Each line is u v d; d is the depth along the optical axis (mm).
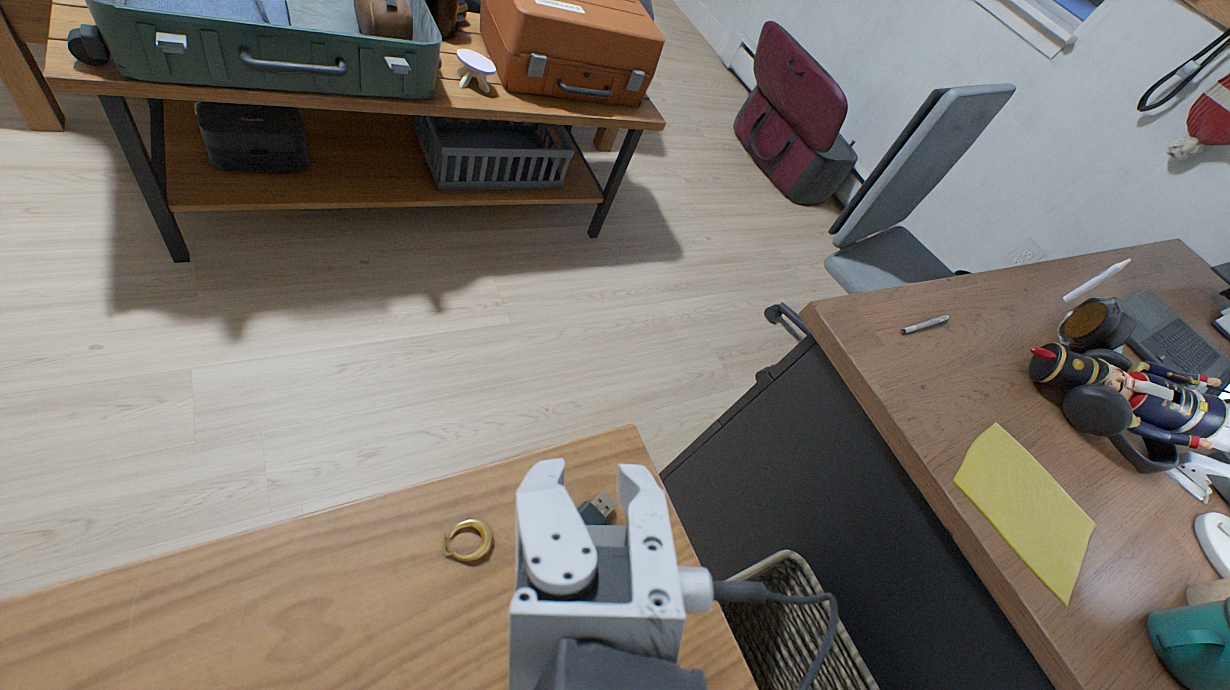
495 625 257
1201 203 1564
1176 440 757
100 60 862
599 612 111
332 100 1036
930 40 2126
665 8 3237
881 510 705
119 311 1113
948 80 2093
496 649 251
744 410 906
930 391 715
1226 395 951
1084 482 721
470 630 252
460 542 273
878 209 1311
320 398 1157
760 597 134
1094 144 1748
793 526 850
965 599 626
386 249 1450
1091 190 1774
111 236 1198
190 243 1257
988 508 621
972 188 2081
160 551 912
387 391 1220
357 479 1089
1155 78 1604
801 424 801
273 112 1215
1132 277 1257
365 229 1464
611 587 121
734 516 975
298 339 1216
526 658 115
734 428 936
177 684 207
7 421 940
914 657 697
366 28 1066
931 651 675
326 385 1178
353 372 1217
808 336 765
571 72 1269
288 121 1216
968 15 1999
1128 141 1677
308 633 230
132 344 1085
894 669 727
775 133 2354
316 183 1281
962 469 645
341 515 260
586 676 102
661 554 127
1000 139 1974
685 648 282
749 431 903
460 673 241
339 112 1451
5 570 832
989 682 617
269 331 1202
